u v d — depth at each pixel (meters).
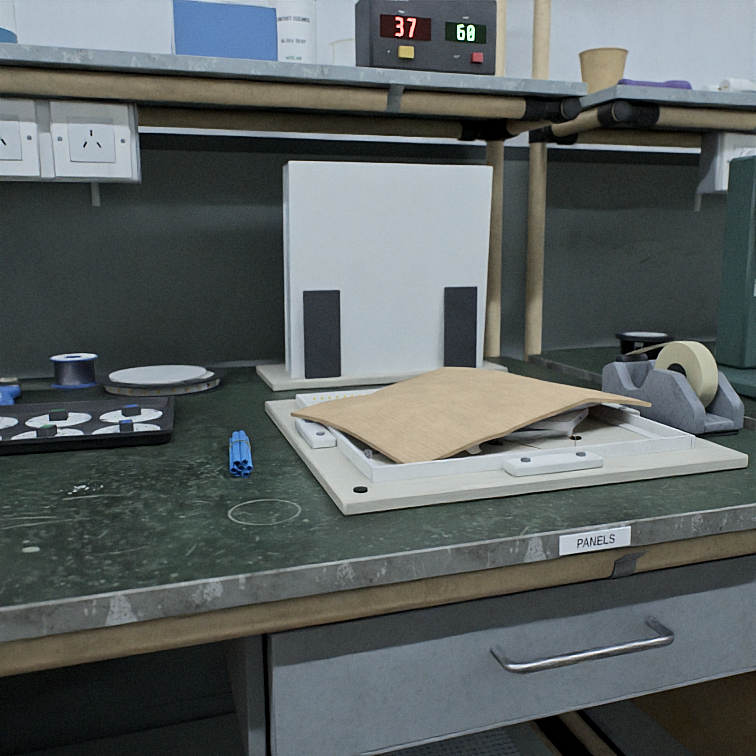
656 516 0.530
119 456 0.686
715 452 0.645
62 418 0.800
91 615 0.416
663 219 1.423
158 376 0.990
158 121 1.057
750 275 0.984
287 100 0.904
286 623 0.461
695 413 0.728
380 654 0.500
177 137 1.134
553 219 1.351
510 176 1.312
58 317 1.124
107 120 0.868
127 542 0.489
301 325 0.995
